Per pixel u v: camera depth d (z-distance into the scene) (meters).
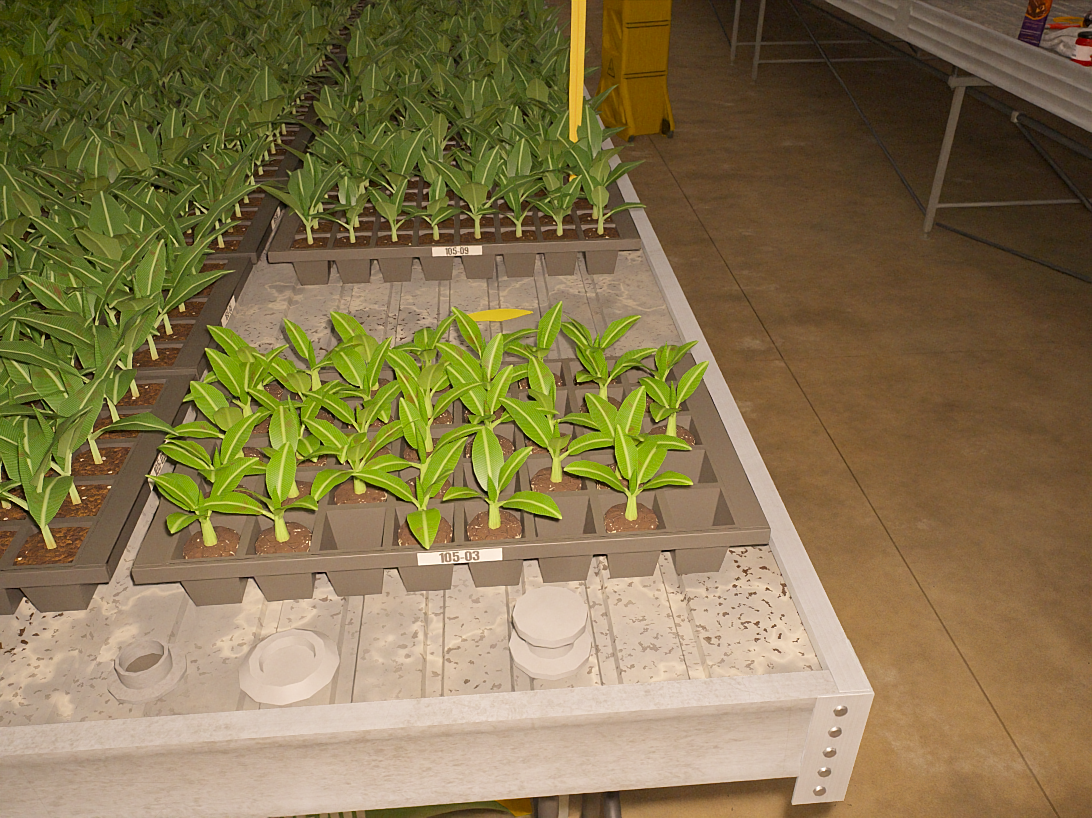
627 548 0.771
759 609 0.779
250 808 0.686
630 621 0.767
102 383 0.824
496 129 1.510
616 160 1.723
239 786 0.673
